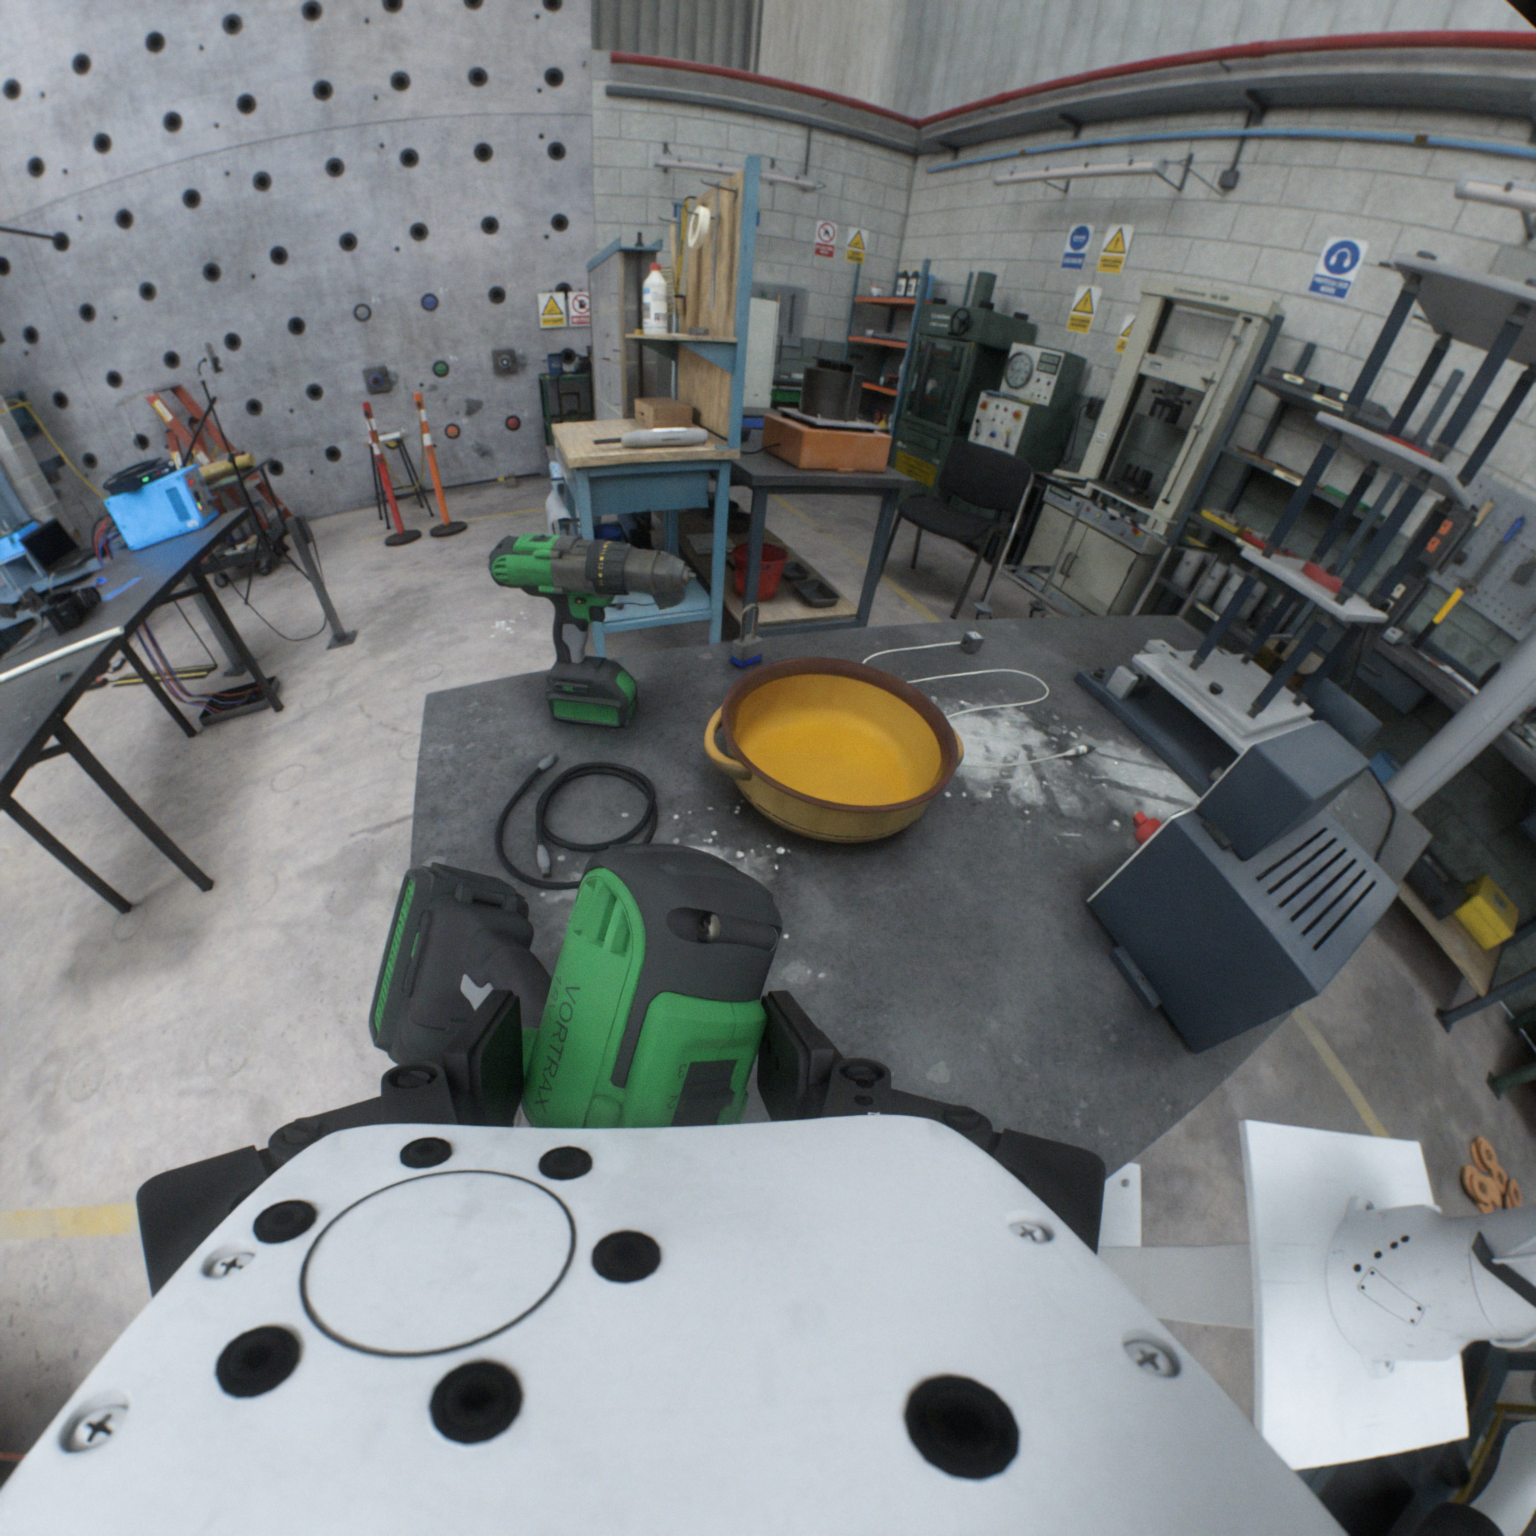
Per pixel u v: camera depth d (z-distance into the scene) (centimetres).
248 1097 90.4
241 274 197.8
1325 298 111.9
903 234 306.7
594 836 52.3
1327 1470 35.5
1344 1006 116.7
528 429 361.7
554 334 312.0
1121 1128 35.1
